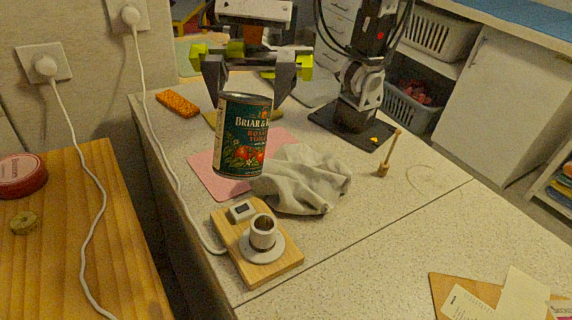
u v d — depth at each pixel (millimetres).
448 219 579
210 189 575
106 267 554
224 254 483
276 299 438
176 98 769
